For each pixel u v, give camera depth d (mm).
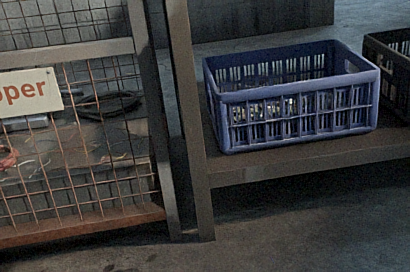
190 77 954
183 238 1183
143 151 1171
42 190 1112
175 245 1163
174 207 1129
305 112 1112
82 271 1116
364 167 1393
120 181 1131
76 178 1110
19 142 1291
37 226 1128
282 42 2616
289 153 1118
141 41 930
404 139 1123
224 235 1177
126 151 1181
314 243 1119
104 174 1116
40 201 1125
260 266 1068
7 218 1134
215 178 1082
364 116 1140
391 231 1132
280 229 1177
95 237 1225
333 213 1213
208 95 1286
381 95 1299
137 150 1179
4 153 1240
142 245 1176
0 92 938
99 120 1350
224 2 2673
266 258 1090
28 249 1212
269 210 1251
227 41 2750
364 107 1128
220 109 1069
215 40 2768
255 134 1120
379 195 1264
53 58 926
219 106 1066
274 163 1086
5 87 934
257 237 1158
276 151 1133
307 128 1167
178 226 1157
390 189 1283
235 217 1238
